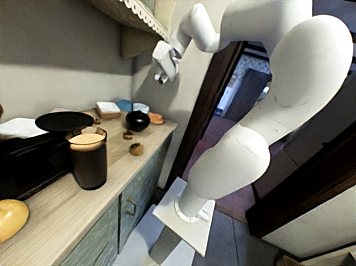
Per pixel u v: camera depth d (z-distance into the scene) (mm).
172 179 1122
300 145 1221
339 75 151
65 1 375
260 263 928
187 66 677
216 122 3959
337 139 745
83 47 471
